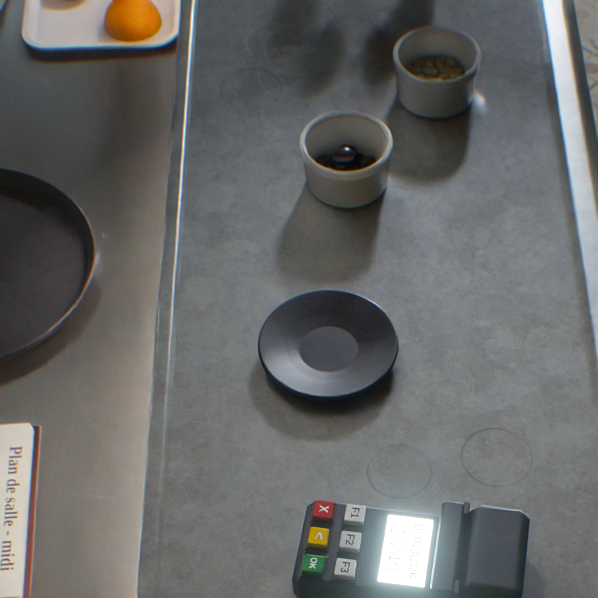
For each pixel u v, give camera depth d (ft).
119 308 4.347
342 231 3.652
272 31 4.105
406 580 2.930
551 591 3.050
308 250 3.611
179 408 3.316
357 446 3.262
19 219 4.538
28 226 4.521
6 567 3.749
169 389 3.337
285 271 3.569
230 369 3.385
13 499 3.872
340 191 3.628
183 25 4.093
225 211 3.686
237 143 3.833
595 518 3.159
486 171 3.788
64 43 5.041
